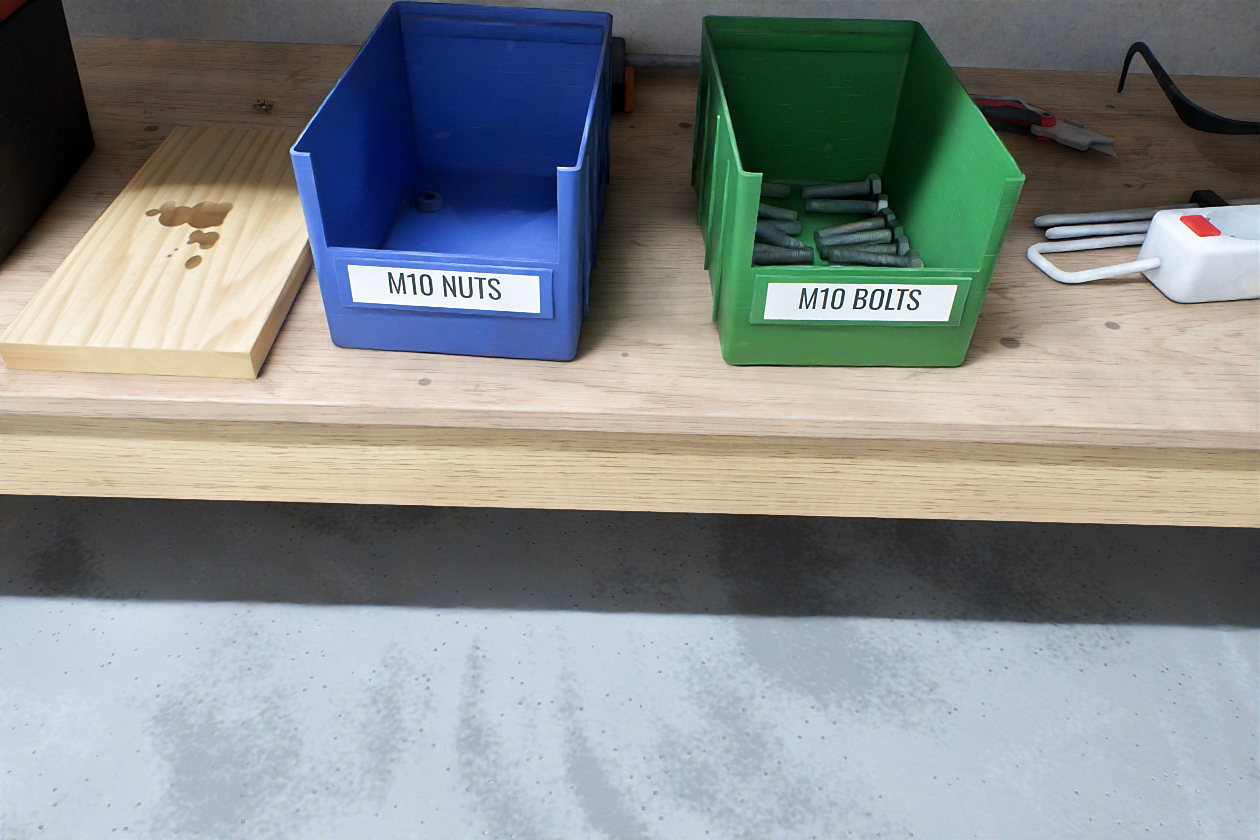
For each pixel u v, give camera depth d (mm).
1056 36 1032
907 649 769
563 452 611
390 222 719
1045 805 676
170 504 855
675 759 692
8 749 680
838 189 765
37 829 639
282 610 776
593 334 637
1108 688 748
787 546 844
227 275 638
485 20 713
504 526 850
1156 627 793
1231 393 614
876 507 639
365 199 661
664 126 869
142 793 660
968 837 657
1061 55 1044
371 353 614
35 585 786
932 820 665
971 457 613
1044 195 798
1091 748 710
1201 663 768
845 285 578
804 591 808
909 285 579
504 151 775
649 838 649
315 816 652
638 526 855
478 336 603
